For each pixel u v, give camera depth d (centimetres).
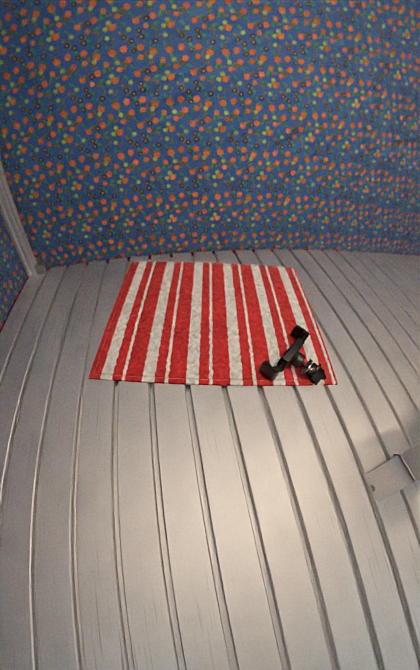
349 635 15.9
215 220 63.0
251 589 21.5
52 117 37.3
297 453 33.6
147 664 14.6
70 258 63.5
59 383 40.1
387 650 13.4
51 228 56.0
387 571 20.8
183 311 52.2
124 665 14.2
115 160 47.6
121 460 32.4
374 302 57.8
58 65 29.8
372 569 21.4
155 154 48.4
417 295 62.2
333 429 35.9
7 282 51.4
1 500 26.2
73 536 25.4
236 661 15.4
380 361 45.1
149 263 64.1
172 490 30.0
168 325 49.5
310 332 49.3
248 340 47.5
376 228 69.8
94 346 45.9
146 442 34.4
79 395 38.9
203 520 27.5
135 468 31.7
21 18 20.5
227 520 27.5
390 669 11.5
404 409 37.6
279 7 26.1
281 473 31.7
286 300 55.7
